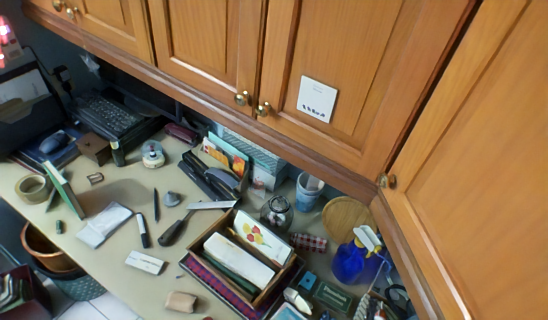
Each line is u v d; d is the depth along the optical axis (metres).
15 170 1.213
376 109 0.573
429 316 0.548
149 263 1.025
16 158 1.233
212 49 0.692
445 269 0.496
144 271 1.023
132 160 1.305
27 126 1.237
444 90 0.463
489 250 0.410
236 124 0.809
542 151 0.336
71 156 1.263
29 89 1.211
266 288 0.936
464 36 0.424
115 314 1.679
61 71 1.254
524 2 0.343
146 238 1.080
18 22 1.087
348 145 0.650
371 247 0.891
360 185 0.712
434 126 0.489
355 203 1.072
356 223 1.094
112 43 0.881
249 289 0.966
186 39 0.717
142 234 1.084
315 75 0.591
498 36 0.374
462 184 0.446
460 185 0.449
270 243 1.042
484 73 0.406
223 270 0.999
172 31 0.740
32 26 1.129
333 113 0.618
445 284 0.490
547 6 0.320
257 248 1.017
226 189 1.208
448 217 0.476
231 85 0.735
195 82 0.785
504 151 0.379
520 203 0.364
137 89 1.296
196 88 0.804
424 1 0.435
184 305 0.932
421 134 0.519
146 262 1.026
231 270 1.009
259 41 0.615
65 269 1.475
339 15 0.502
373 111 0.578
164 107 1.270
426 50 0.462
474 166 0.423
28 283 1.562
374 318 0.941
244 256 1.007
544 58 0.326
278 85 0.650
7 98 1.161
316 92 0.604
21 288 1.490
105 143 1.251
